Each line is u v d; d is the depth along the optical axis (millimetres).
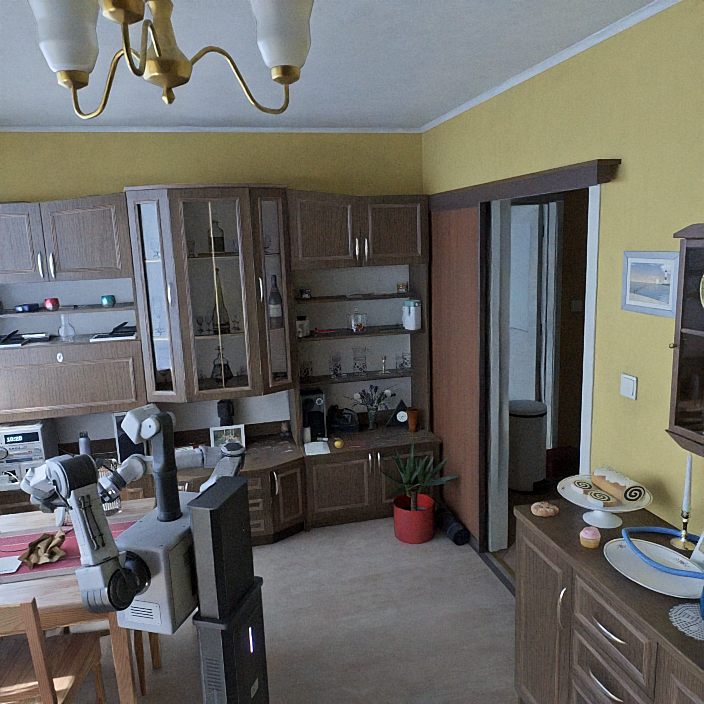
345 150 3930
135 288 3443
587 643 1811
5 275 3260
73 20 985
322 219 3606
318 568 3365
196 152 3721
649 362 2081
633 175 2086
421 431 4053
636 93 2041
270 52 1019
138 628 1572
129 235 3371
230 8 1828
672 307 1931
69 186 3589
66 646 2085
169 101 949
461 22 2023
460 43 2248
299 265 3621
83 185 3606
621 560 1806
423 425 4111
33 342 3476
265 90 2846
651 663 1543
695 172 1823
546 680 2083
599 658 1757
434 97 3123
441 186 3772
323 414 3959
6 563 2058
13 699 1751
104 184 3631
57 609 1824
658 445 2070
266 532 3576
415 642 2725
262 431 4098
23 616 1677
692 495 1937
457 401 3605
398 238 3736
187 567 1606
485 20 2013
